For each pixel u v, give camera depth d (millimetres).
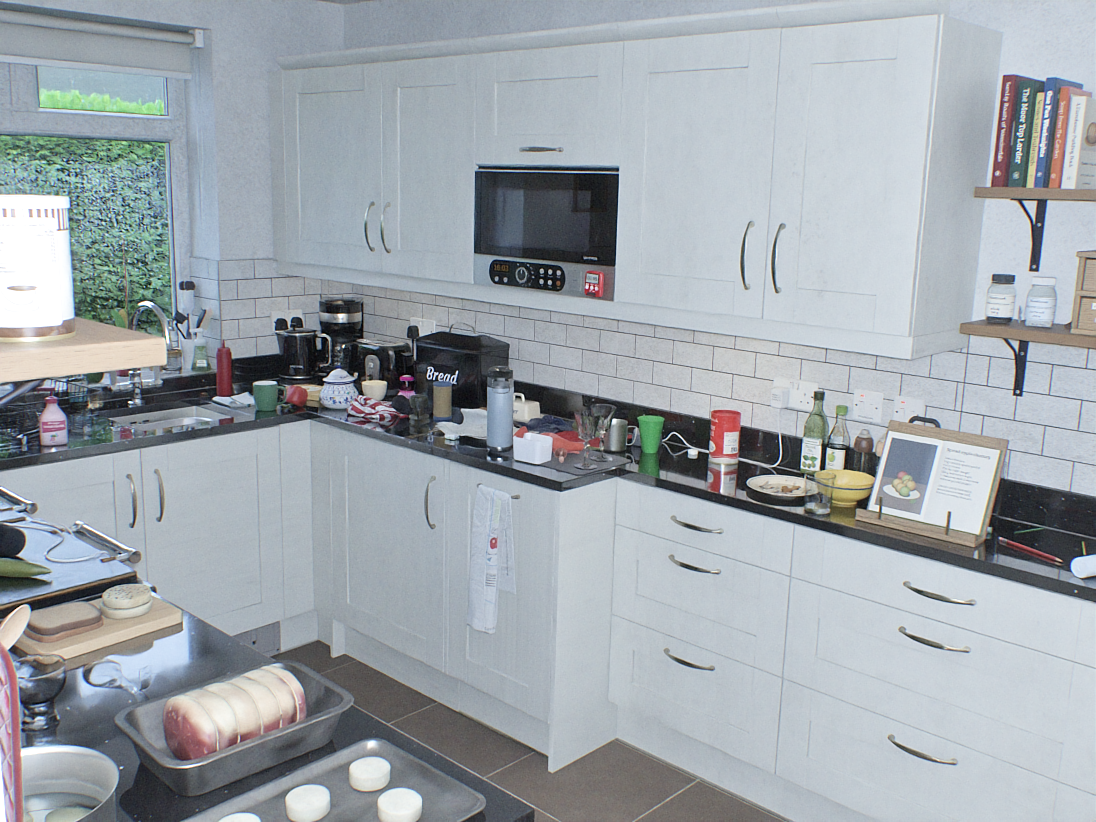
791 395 3167
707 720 3104
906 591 2624
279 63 4074
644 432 3339
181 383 4105
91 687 1742
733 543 2958
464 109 3453
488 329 4029
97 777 1348
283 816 1404
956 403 2840
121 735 1597
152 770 1489
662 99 2932
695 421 3418
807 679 2853
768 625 2915
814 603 2807
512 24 3754
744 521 2923
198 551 3624
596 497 3167
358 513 3744
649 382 3537
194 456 3547
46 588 2060
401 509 3574
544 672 3192
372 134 3786
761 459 3267
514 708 3382
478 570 3239
